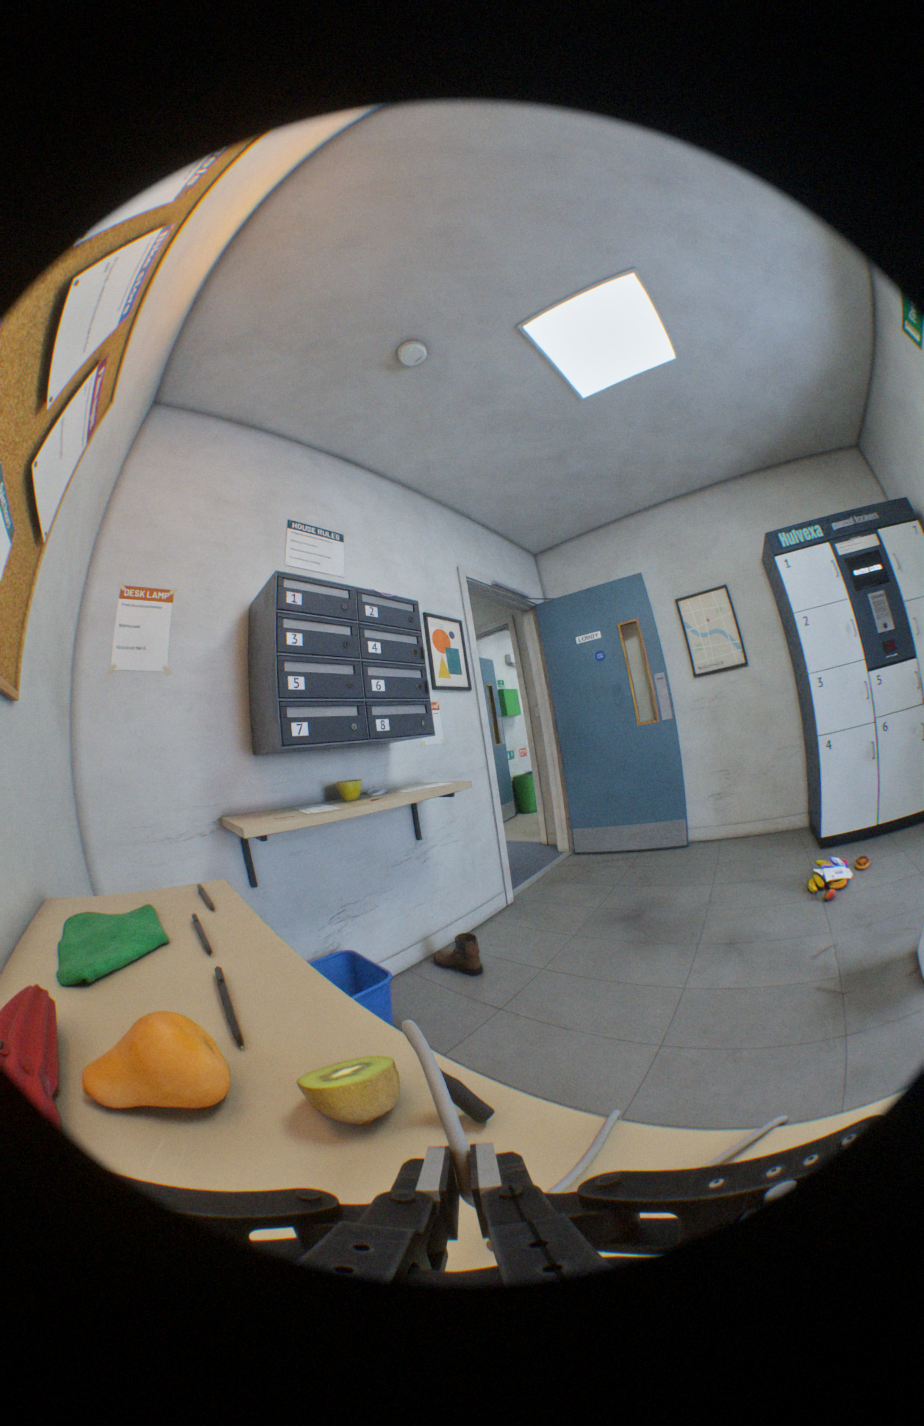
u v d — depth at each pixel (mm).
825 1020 340
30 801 305
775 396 1074
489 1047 796
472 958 1272
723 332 792
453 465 1899
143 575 902
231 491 1189
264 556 1291
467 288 780
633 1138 64
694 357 1007
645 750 2395
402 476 1930
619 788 2487
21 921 148
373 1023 198
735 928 1056
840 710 1268
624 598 2509
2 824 183
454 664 2035
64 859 422
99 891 606
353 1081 103
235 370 911
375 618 1300
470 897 1764
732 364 971
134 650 865
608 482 2146
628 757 2464
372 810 1110
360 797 1337
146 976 194
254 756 1143
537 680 2973
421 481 2006
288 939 1042
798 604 1434
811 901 935
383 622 1325
